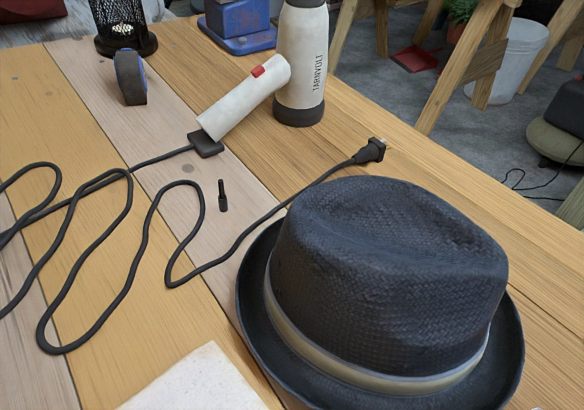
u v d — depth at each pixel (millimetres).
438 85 2024
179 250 453
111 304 404
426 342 320
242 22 803
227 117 565
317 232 329
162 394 291
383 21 2553
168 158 573
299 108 618
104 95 677
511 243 486
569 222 1619
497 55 2008
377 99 2401
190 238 466
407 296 303
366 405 352
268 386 360
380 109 681
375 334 319
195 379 298
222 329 395
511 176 1948
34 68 723
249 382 362
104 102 663
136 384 359
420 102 2389
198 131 600
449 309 316
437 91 2033
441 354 328
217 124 563
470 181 561
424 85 2525
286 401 352
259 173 558
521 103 2398
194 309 409
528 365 385
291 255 344
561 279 453
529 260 469
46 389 356
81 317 401
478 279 308
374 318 312
